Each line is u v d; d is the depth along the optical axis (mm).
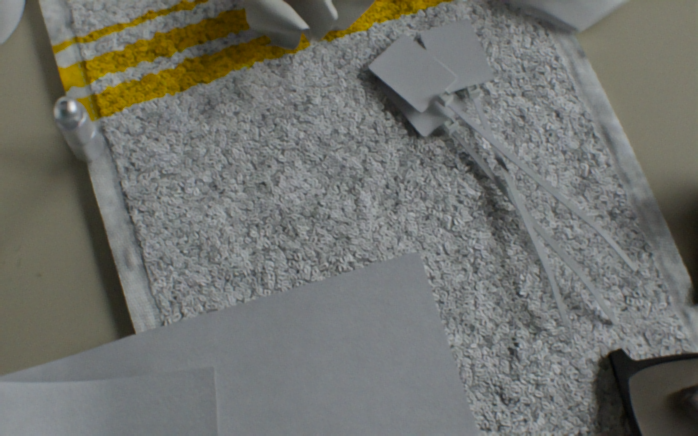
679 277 383
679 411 359
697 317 378
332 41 414
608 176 396
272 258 384
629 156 398
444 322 377
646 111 409
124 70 409
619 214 391
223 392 367
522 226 389
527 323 377
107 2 419
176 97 405
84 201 396
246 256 385
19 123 406
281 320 376
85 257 389
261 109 404
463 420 365
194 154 398
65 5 419
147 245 386
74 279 386
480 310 378
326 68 410
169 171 395
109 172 395
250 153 398
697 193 398
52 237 391
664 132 406
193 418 363
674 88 413
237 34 414
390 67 406
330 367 371
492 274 383
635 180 395
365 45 413
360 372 370
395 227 389
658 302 380
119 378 370
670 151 404
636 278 383
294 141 400
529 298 380
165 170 396
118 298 384
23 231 392
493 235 388
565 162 397
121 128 401
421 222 389
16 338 378
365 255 385
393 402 367
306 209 391
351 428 364
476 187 394
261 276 382
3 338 378
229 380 369
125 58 411
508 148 399
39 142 404
